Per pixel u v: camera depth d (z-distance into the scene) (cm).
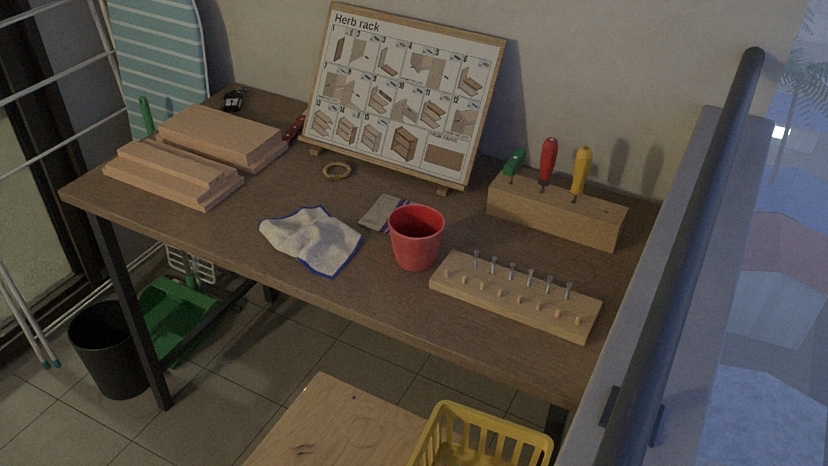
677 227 102.0
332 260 132.3
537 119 152.3
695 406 76.7
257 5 172.2
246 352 217.9
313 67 174.9
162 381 193.5
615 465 56.4
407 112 151.8
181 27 176.1
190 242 136.2
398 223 131.2
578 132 149.2
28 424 195.8
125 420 197.3
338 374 211.5
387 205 145.9
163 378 193.5
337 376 210.9
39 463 186.2
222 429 195.5
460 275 126.6
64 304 223.9
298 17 168.1
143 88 194.2
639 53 133.1
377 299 124.5
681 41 128.1
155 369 189.1
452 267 128.3
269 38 176.5
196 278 233.0
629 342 84.0
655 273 94.0
